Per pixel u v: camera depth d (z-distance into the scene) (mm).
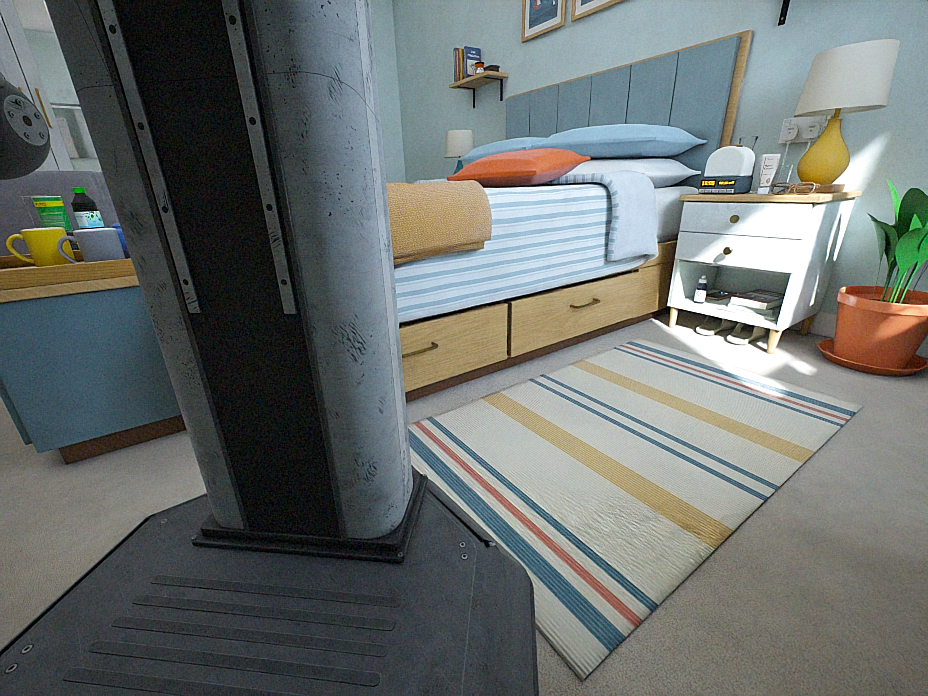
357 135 322
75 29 297
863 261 1547
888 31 1376
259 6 277
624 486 899
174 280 360
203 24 285
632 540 766
